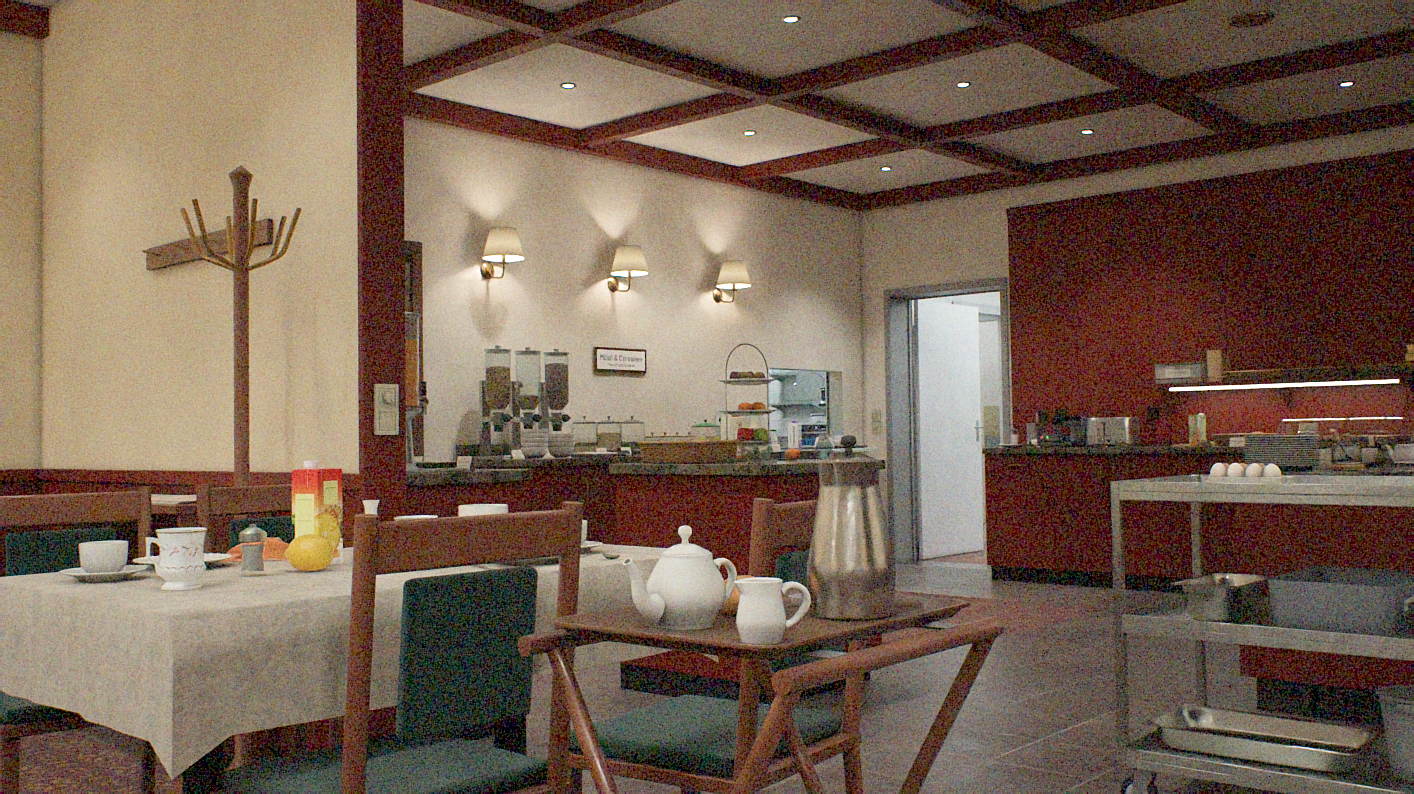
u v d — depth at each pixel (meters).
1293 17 5.803
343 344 3.828
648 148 8.163
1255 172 7.956
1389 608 2.955
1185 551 7.651
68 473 5.183
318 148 3.941
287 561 2.676
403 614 1.822
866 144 8.106
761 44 6.090
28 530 5.371
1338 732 3.328
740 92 6.613
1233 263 8.059
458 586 1.869
